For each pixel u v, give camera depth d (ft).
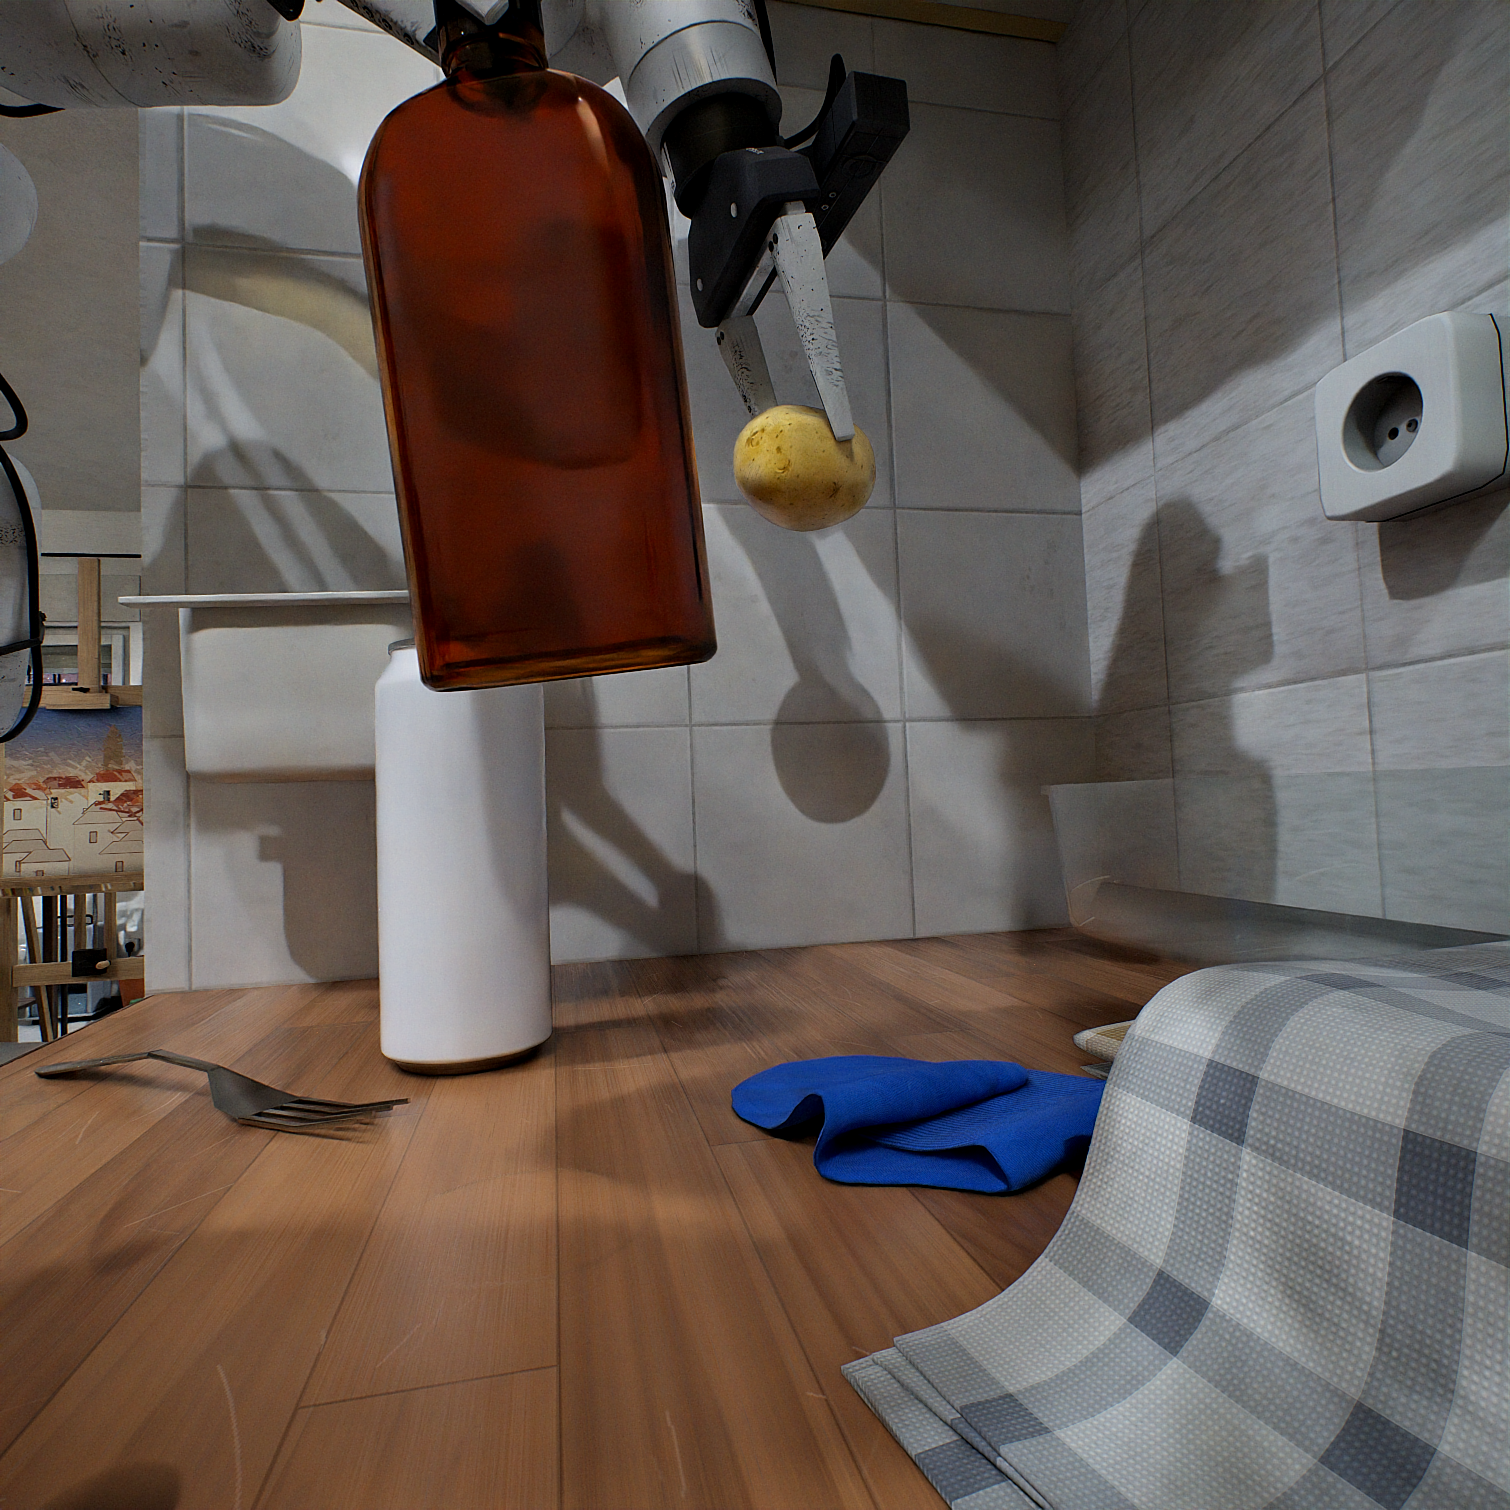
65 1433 0.503
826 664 2.112
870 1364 0.527
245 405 1.881
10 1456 0.486
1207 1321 0.479
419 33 0.997
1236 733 1.780
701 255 1.639
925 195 2.229
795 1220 0.724
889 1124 0.884
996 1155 0.760
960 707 2.176
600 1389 0.523
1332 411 1.400
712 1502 0.435
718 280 1.609
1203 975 0.611
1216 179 1.792
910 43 2.243
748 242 1.501
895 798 2.129
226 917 1.822
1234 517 1.770
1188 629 1.906
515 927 1.183
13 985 10.948
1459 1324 0.394
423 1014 1.141
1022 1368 0.494
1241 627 1.760
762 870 2.054
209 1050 1.334
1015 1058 1.138
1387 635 1.454
